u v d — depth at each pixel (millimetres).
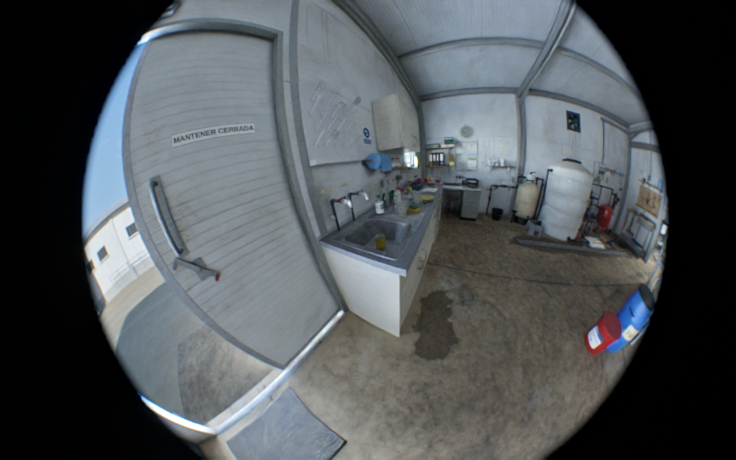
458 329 798
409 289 808
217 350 471
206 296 290
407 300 823
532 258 1148
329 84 664
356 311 1063
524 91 992
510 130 1706
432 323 915
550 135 1158
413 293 1001
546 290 692
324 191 820
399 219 977
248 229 498
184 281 211
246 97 345
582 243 783
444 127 2497
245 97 341
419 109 2505
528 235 1591
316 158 715
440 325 879
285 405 307
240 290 446
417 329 895
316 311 898
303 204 700
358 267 681
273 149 551
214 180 337
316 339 864
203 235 311
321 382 532
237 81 271
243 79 290
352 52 726
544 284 761
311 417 276
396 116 1058
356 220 1061
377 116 1149
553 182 1189
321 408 352
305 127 608
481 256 1520
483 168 2389
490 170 2305
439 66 1377
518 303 764
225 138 335
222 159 349
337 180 906
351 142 949
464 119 2175
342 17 467
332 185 873
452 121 2338
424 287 1303
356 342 850
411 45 1035
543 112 1056
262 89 392
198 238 291
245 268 481
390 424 268
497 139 1957
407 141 1256
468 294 1079
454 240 2002
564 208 1025
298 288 764
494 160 2176
